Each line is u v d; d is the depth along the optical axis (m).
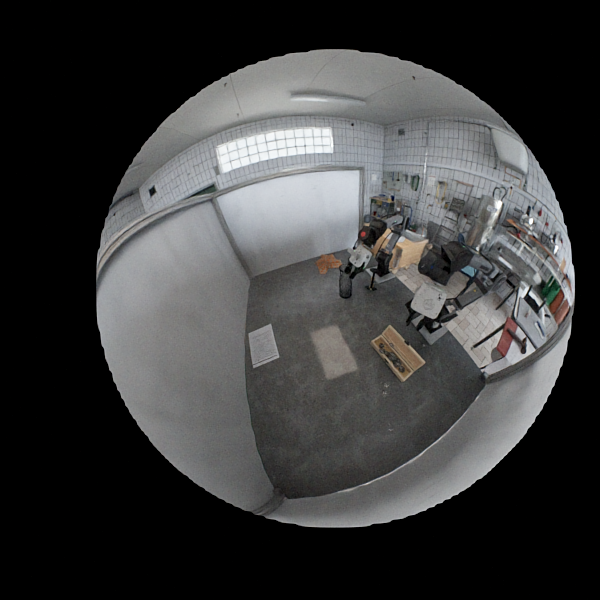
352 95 0.975
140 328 0.106
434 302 0.359
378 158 3.076
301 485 0.162
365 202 4.065
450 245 0.297
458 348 0.485
